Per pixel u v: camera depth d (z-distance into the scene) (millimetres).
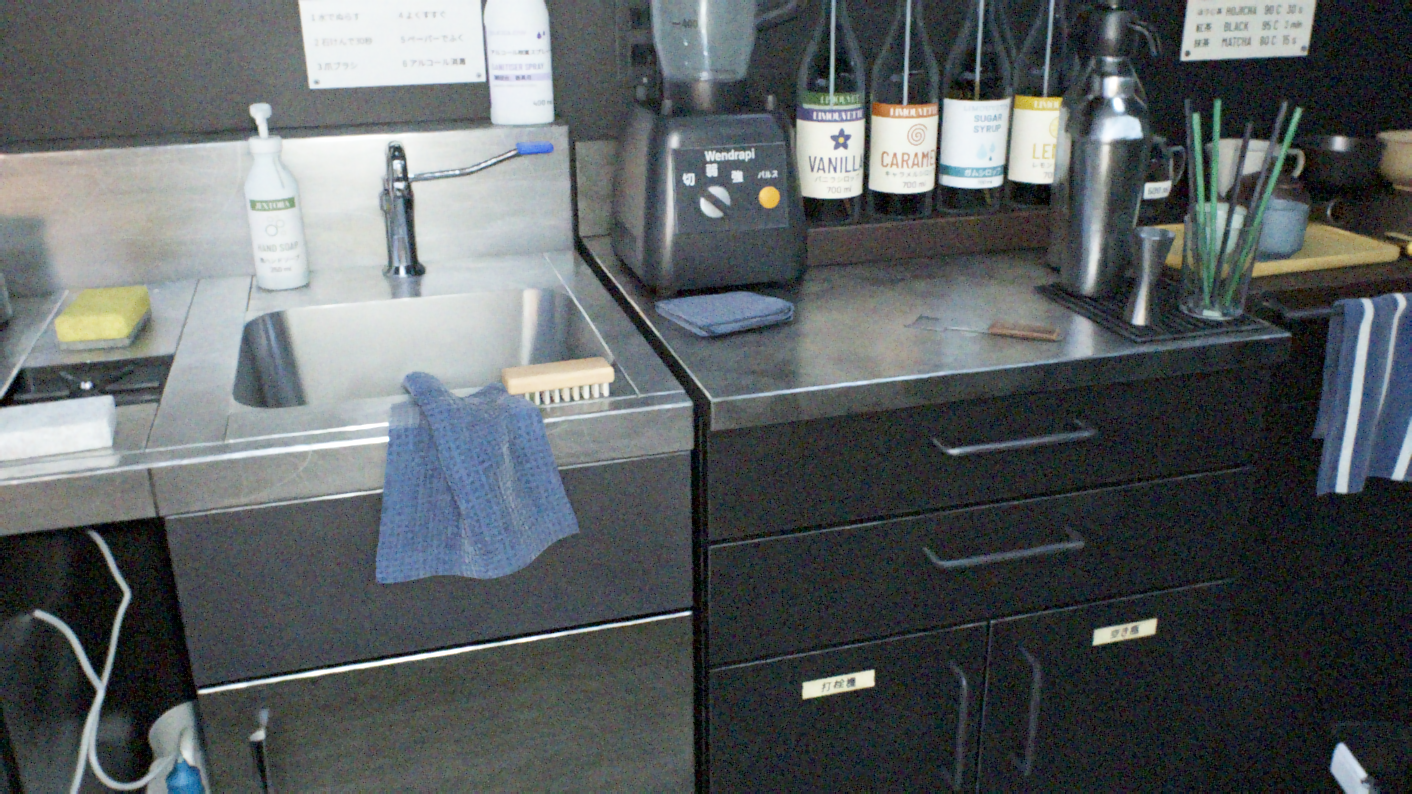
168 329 1226
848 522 1156
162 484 934
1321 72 1814
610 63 1515
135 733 1471
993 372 1114
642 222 1307
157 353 1159
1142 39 1712
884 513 1156
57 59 1343
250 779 1044
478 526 983
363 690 1046
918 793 1291
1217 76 1766
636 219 1331
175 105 1392
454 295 1335
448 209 1450
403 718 1066
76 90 1359
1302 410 1432
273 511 971
